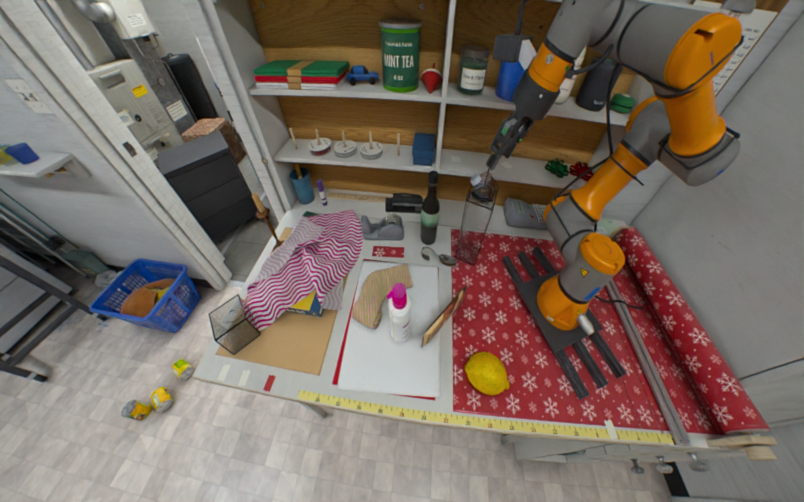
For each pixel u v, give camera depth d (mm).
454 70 622
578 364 546
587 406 491
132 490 993
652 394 504
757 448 385
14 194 1214
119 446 1088
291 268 668
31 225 1330
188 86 2713
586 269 469
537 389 513
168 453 1088
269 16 576
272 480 1056
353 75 595
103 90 1726
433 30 568
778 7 443
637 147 419
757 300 501
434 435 1196
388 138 776
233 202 1869
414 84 579
